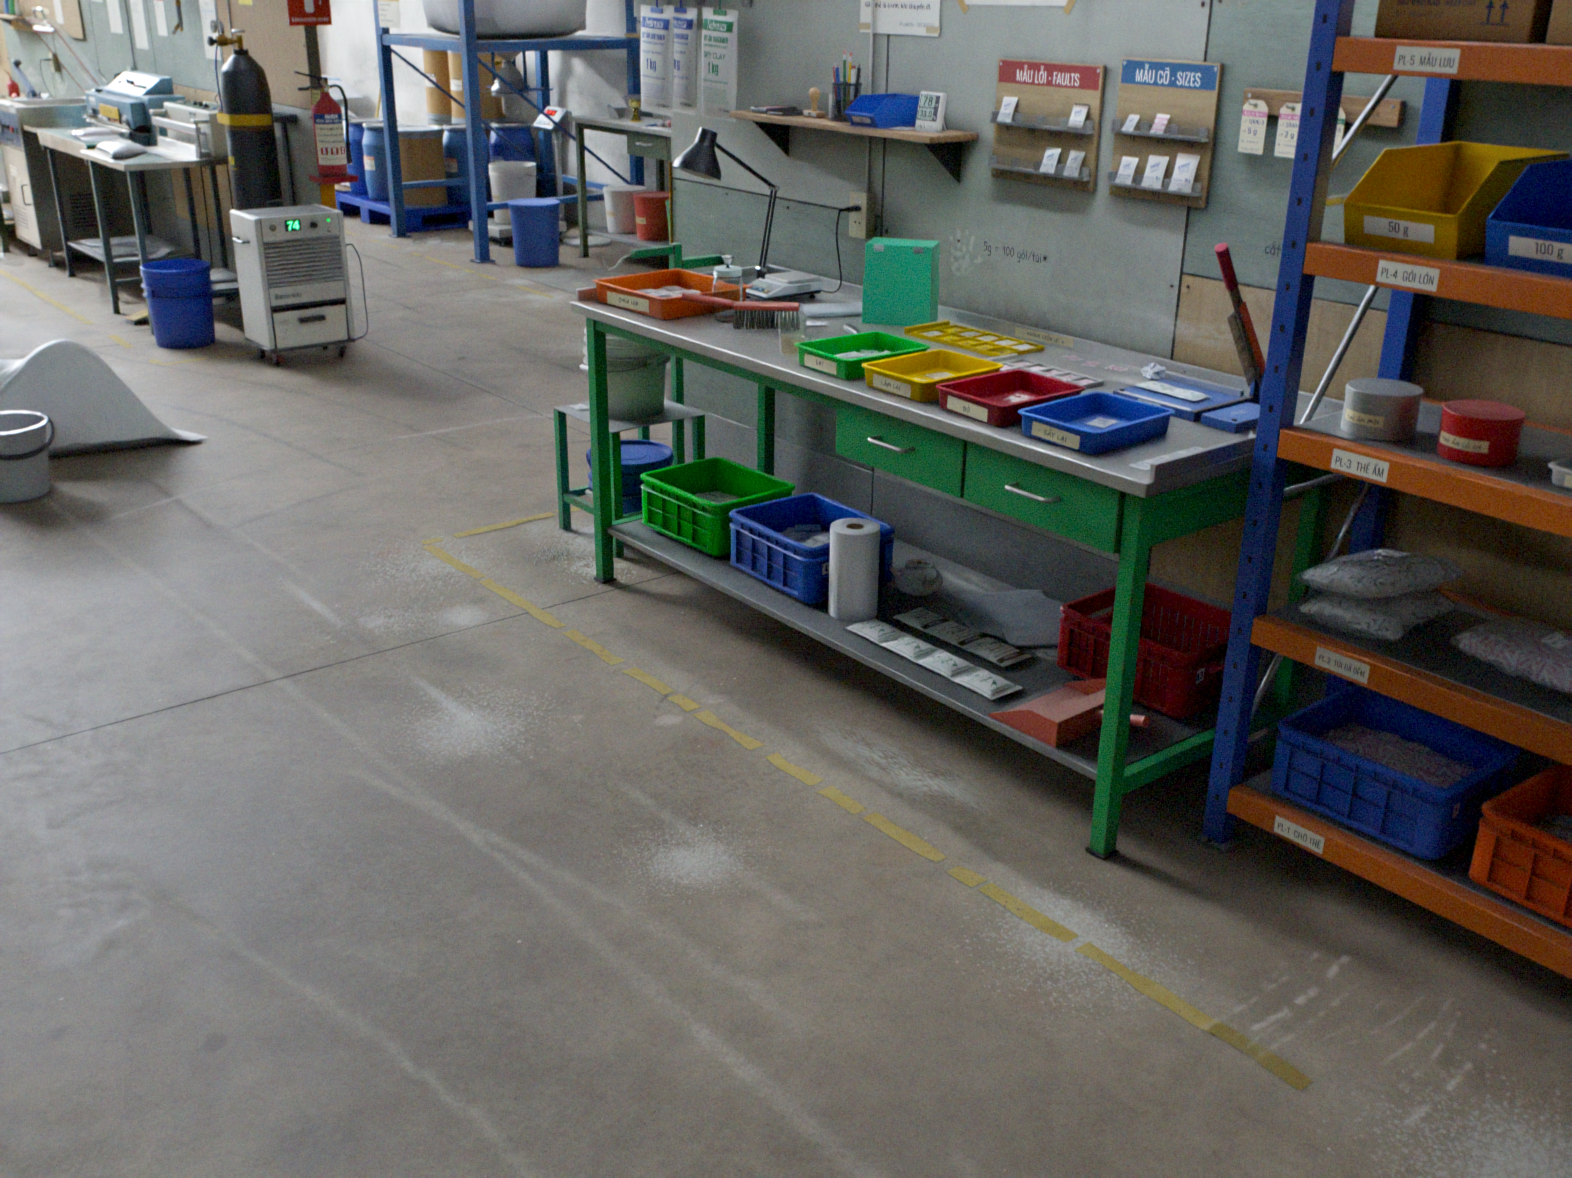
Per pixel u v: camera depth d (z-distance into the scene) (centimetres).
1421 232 255.4
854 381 341.7
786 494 427.9
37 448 505.7
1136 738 324.3
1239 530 348.0
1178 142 335.1
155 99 789.1
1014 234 380.1
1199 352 345.2
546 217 902.8
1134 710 336.6
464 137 1035.1
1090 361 361.5
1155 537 294.8
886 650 364.5
